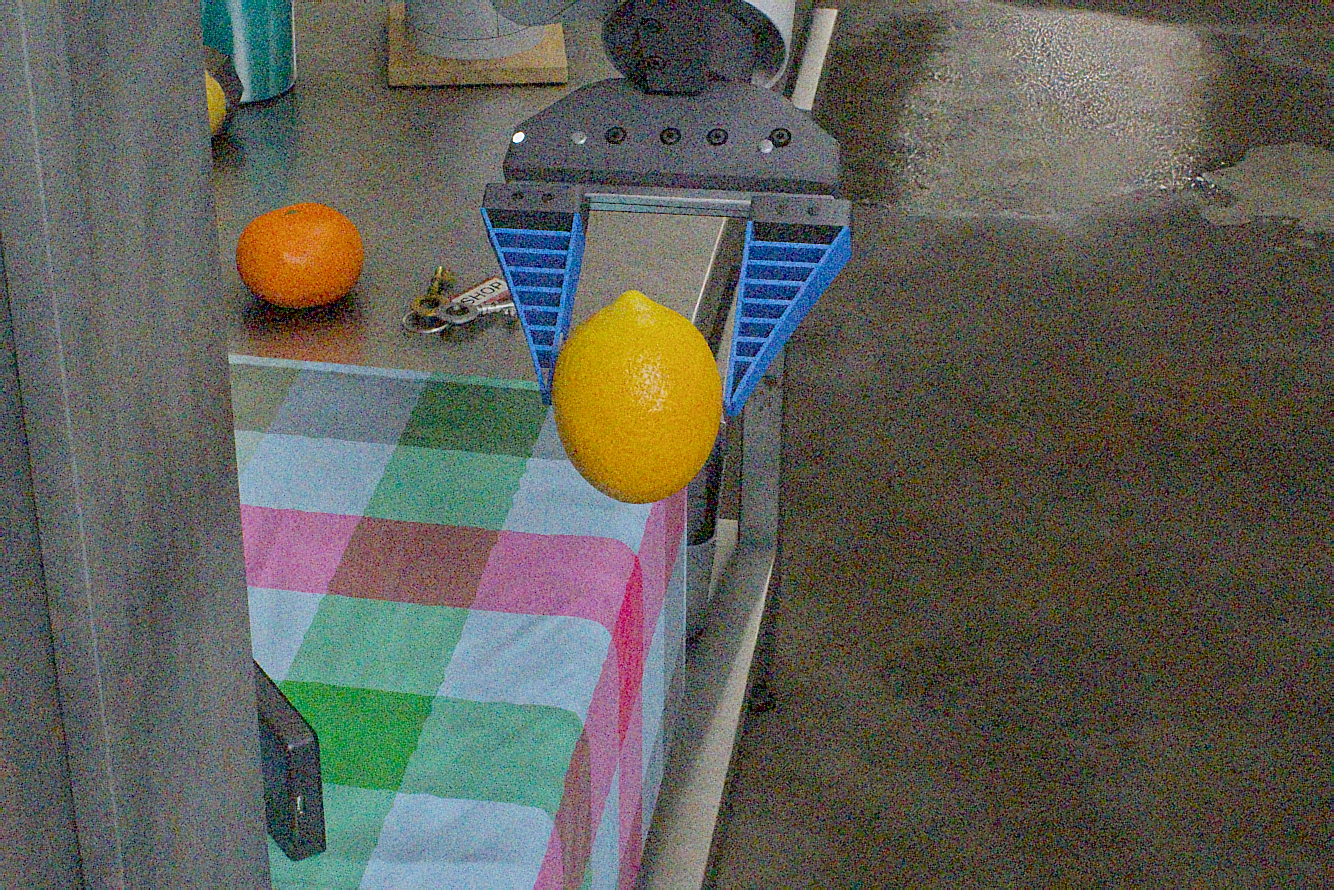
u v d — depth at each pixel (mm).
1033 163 3772
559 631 1182
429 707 1134
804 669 2705
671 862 2132
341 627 1184
